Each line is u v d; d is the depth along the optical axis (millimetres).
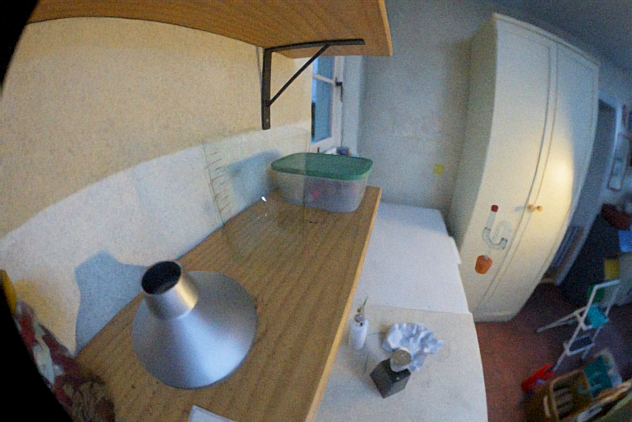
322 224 309
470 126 1149
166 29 122
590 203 1194
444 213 1518
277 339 133
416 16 1074
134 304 111
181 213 204
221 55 220
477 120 1030
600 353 411
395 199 1564
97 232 88
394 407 299
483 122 943
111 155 104
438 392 324
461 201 1221
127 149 122
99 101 78
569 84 639
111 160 104
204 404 62
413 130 1362
